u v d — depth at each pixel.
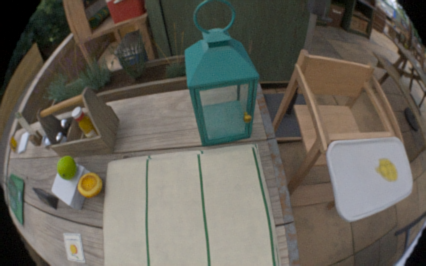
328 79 0.661
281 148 1.357
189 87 0.337
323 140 0.465
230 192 0.432
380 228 0.895
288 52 1.352
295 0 0.968
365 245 0.860
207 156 0.486
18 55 1.395
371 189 0.387
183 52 1.312
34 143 0.529
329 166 0.435
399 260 0.223
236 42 0.378
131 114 0.595
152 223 0.397
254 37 1.242
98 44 2.274
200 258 0.351
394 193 0.360
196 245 0.368
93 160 0.504
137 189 0.444
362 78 0.627
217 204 0.419
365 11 2.197
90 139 0.449
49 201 0.375
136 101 0.628
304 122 0.759
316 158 0.562
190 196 0.433
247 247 0.359
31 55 2.132
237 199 0.422
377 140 0.455
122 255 0.348
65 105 0.391
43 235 0.334
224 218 0.400
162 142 0.527
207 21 1.119
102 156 0.511
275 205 0.414
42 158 0.516
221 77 0.337
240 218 0.397
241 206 0.412
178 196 0.433
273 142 0.506
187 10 1.033
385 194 0.368
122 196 0.434
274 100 1.528
